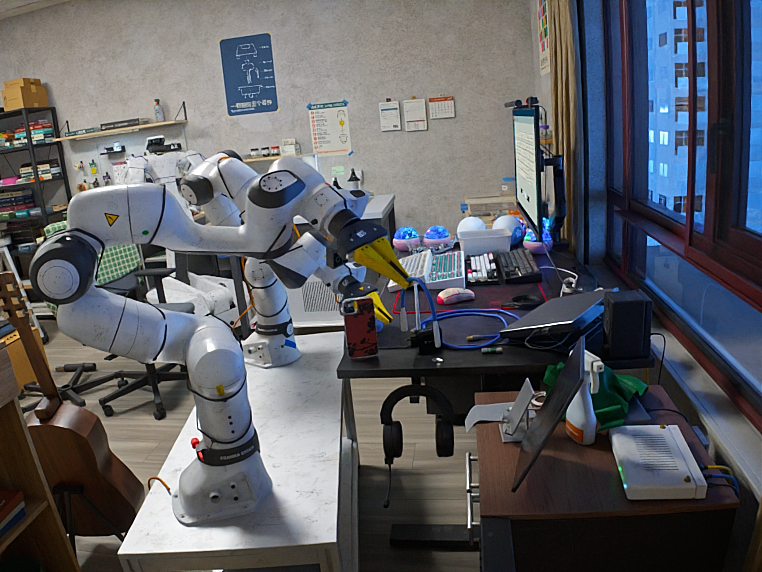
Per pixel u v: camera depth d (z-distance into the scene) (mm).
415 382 1440
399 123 4103
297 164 1102
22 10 4205
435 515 1909
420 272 2055
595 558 912
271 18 4012
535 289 1877
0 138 4267
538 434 929
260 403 1586
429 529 1785
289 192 1033
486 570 788
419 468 2191
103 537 1892
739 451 1088
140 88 4294
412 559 1713
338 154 4246
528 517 893
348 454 2072
